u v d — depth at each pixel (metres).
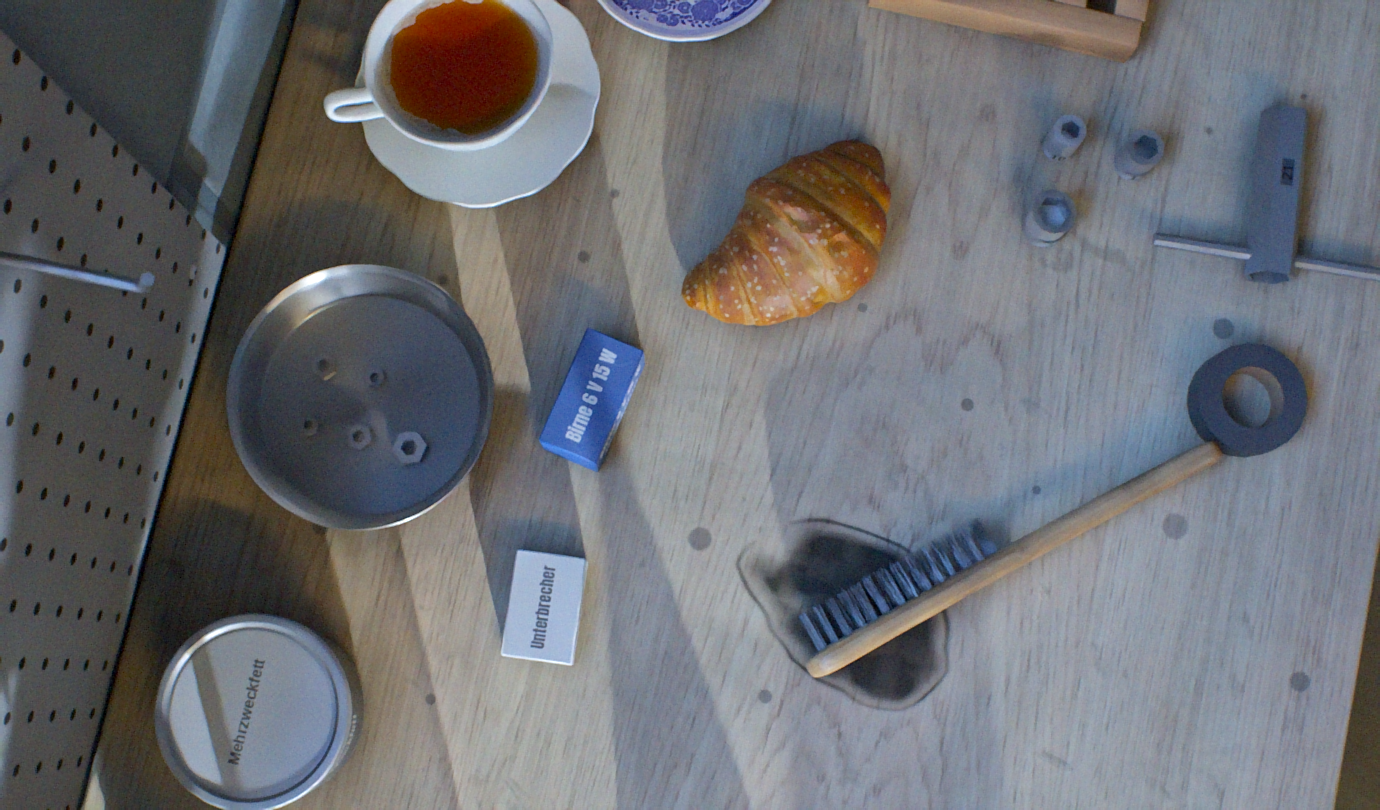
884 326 0.881
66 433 0.672
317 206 0.891
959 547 0.864
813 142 0.896
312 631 0.838
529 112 0.834
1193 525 0.866
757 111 0.898
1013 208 0.890
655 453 0.872
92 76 0.672
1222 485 0.868
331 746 0.791
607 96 0.900
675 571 0.863
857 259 0.842
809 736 0.851
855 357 0.879
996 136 0.896
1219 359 0.859
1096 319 0.881
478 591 0.862
